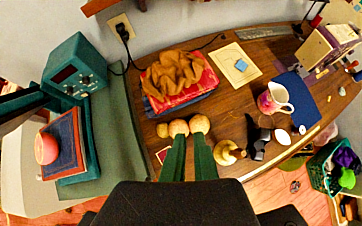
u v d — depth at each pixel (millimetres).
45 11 191
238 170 367
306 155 550
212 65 490
